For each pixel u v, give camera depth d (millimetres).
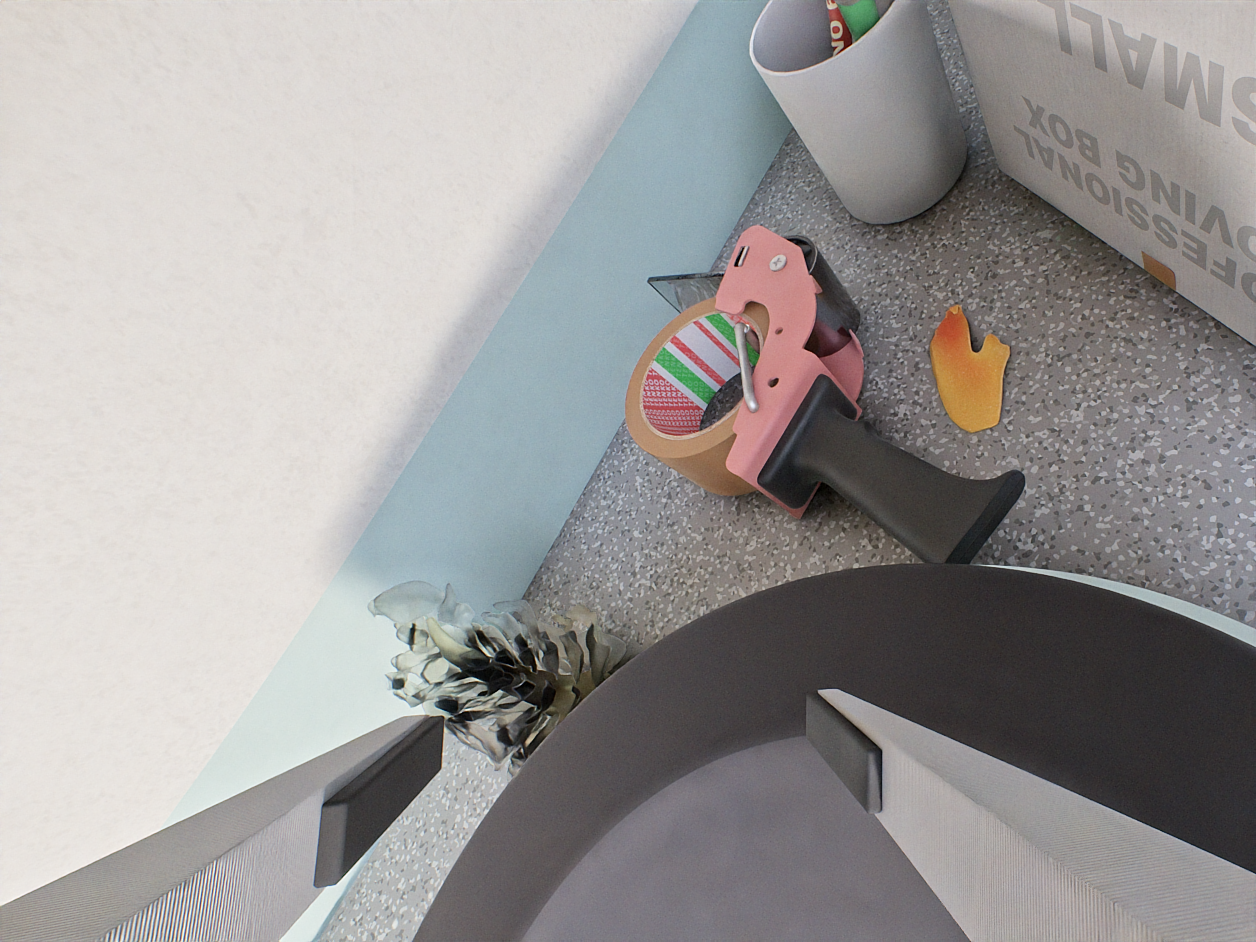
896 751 76
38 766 285
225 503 302
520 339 384
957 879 61
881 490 289
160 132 259
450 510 381
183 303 275
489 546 406
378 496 349
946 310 367
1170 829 122
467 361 365
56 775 290
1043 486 305
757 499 373
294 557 328
